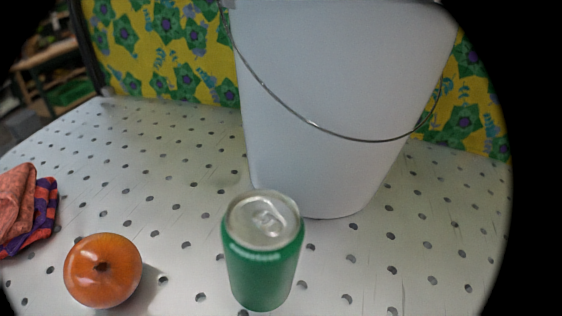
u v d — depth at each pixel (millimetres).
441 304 224
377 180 280
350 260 285
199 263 275
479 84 347
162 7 474
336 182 262
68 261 202
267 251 153
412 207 329
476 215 310
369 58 162
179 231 310
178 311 235
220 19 454
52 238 302
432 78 185
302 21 159
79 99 2185
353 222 313
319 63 175
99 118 576
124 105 627
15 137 1835
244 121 297
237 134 490
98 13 530
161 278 265
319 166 249
